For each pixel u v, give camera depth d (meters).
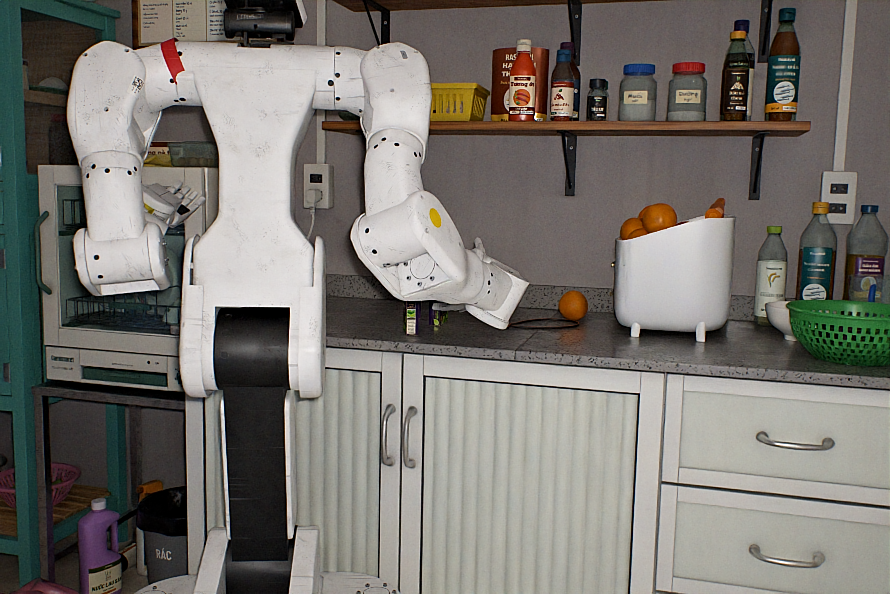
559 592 1.699
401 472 1.770
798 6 1.983
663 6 2.064
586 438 1.652
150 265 1.324
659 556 1.629
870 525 1.524
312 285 1.375
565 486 1.671
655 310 1.780
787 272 2.054
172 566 2.221
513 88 2.007
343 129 2.104
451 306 1.706
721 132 1.924
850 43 1.949
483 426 1.704
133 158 1.331
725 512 1.592
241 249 1.361
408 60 1.355
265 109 1.363
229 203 1.359
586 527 1.669
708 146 2.072
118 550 2.609
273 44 1.394
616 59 2.108
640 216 1.842
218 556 1.471
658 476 1.613
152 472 2.620
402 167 1.263
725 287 1.768
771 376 1.508
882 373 1.493
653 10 2.071
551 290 2.197
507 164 2.212
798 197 2.029
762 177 2.046
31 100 2.209
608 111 2.059
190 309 1.339
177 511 2.391
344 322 1.921
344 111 2.116
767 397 1.544
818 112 1.997
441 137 2.252
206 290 1.357
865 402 1.499
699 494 1.596
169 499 2.383
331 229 2.367
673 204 2.109
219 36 2.388
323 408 1.800
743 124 1.849
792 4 1.986
